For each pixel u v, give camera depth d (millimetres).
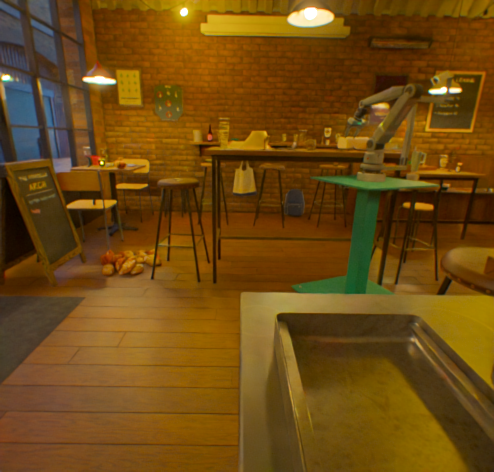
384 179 1882
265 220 4276
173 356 1588
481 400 193
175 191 4603
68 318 1899
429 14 3931
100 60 4091
